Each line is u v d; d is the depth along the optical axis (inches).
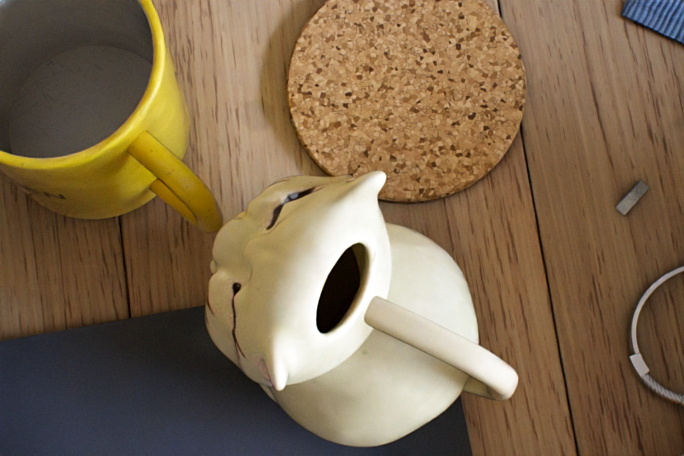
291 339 16.49
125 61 21.77
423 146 21.49
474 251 21.37
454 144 21.50
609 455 20.68
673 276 21.27
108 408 20.73
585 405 20.84
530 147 21.73
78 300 21.22
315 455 20.56
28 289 21.26
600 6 22.24
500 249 21.37
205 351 20.91
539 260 21.33
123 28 20.72
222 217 19.60
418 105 21.64
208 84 21.97
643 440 20.72
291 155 21.71
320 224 16.63
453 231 21.44
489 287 21.24
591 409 20.83
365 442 19.15
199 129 21.81
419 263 18.78
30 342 20.95
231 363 20.87
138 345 20.93
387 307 17.30
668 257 21.33
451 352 17.25
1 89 20.93
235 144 21.75
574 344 21.04
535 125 21.80
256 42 22.12
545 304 21.18
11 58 20.75
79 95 21.65
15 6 19.60
